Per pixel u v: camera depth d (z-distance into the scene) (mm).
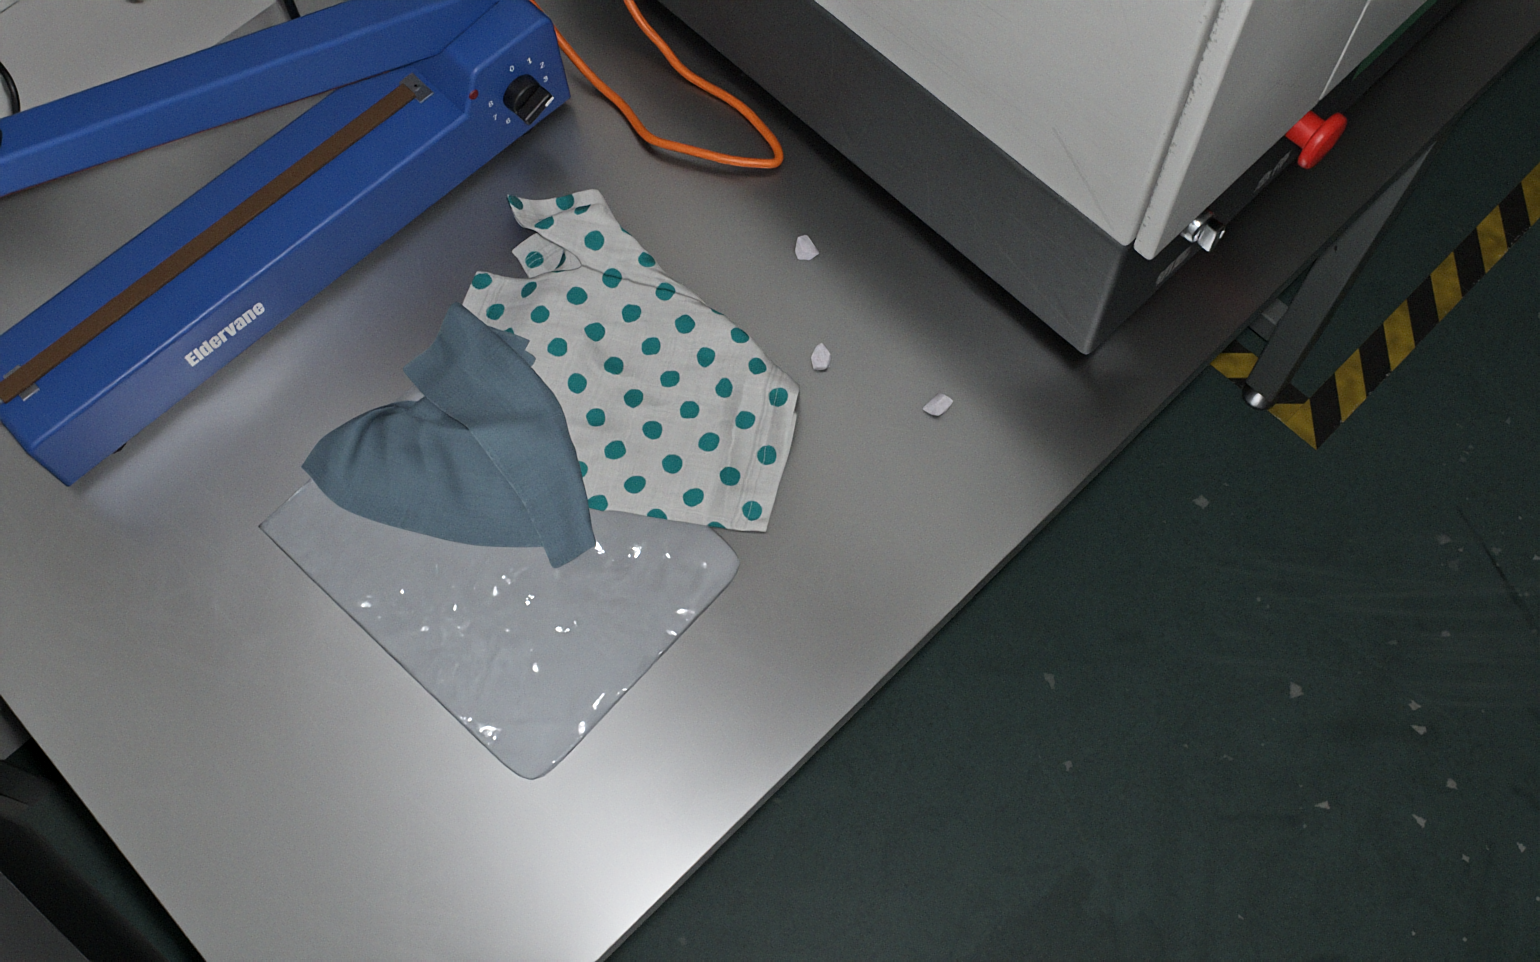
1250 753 1679
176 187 1079
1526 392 1849
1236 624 1739
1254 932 1602
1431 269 1922
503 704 921
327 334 1028
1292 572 1763
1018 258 969
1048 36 783
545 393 983
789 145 1082
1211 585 1759
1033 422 990
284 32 910
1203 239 936
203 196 994
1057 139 842
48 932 1352
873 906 1622
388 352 1022
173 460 993
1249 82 751
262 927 872
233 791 904
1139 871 1630
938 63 882
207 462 992
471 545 963
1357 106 1085
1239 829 1646
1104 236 875
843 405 998
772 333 1021
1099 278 910
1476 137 2001
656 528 965
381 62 958
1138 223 847
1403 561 1765
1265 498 1801
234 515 976
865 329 1020
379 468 984
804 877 1636
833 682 922
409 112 1018
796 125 1089
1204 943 1599
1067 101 810
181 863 887
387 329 1029
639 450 984
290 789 903
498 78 1013
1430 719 1690
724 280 1038
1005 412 993
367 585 954
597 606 945
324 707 923
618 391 1001
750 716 915
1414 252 1932
